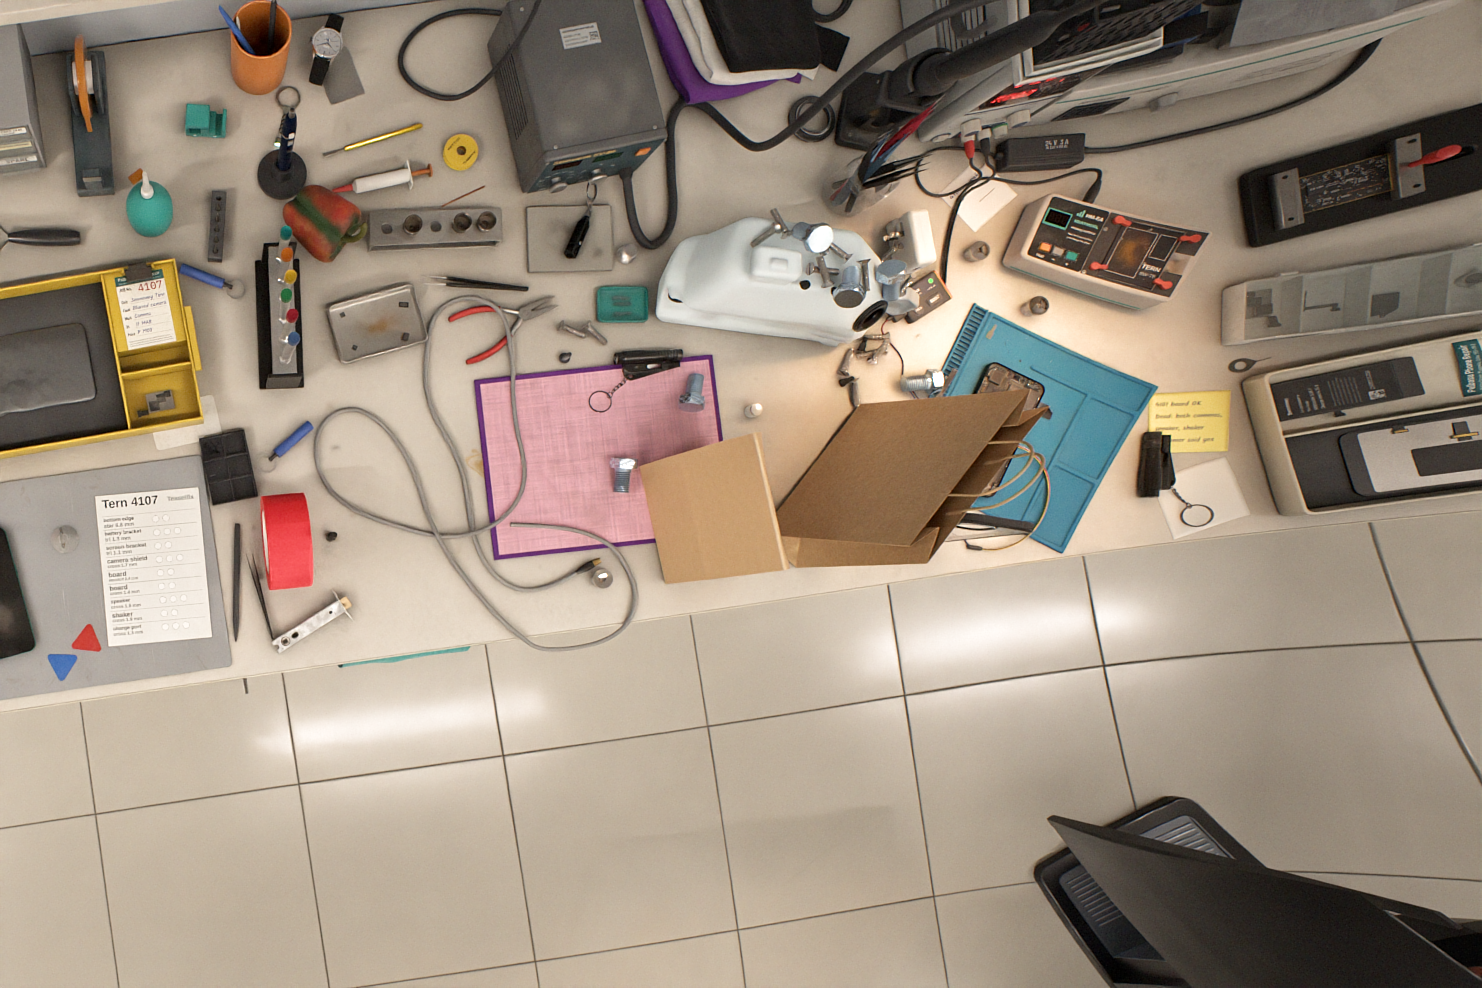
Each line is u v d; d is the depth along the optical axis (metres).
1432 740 2.120
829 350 1.358
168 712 2.119
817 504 1.282
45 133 1.366
